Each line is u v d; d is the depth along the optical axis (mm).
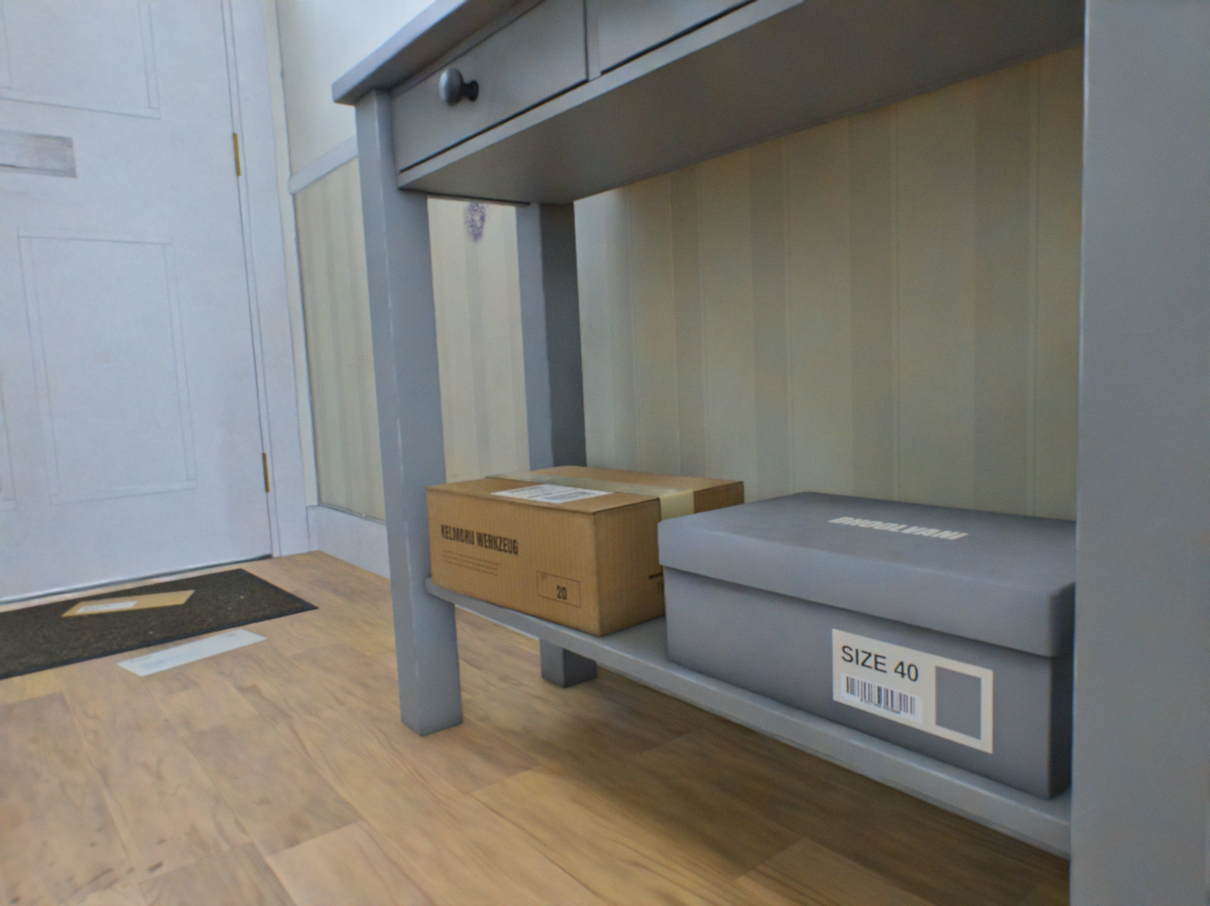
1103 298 380
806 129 801
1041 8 539
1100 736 401
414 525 1012
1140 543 379
